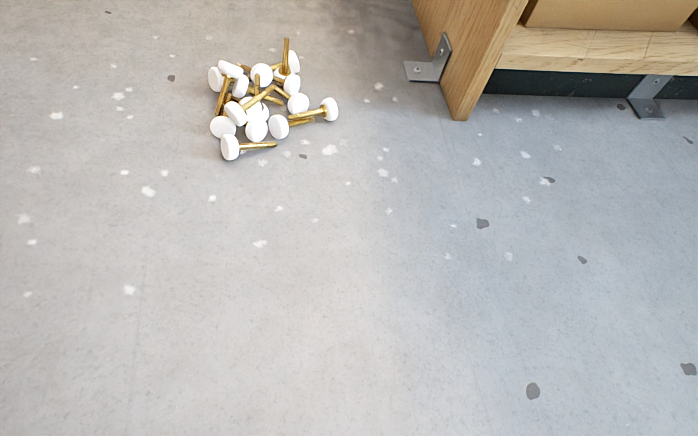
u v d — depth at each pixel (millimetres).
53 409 312
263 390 339
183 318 358
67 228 385
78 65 491
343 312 384
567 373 389
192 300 368
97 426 310
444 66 567
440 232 451
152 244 389
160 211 409
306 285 392
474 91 517
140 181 423
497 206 483
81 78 481
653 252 484
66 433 305
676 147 590
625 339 418
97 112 460
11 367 322
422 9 641
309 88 537
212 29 565
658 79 609
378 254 423
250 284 384
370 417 341
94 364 330
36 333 336
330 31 607
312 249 414
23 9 522
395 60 597
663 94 638
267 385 341
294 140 486
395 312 393
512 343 396
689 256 489
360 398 347
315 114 496
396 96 557
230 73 465
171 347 345
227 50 548
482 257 442
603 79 600
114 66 499
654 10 532
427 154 510
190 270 382
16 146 421
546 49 499
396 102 551
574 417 369
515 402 367
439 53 579
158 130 461
